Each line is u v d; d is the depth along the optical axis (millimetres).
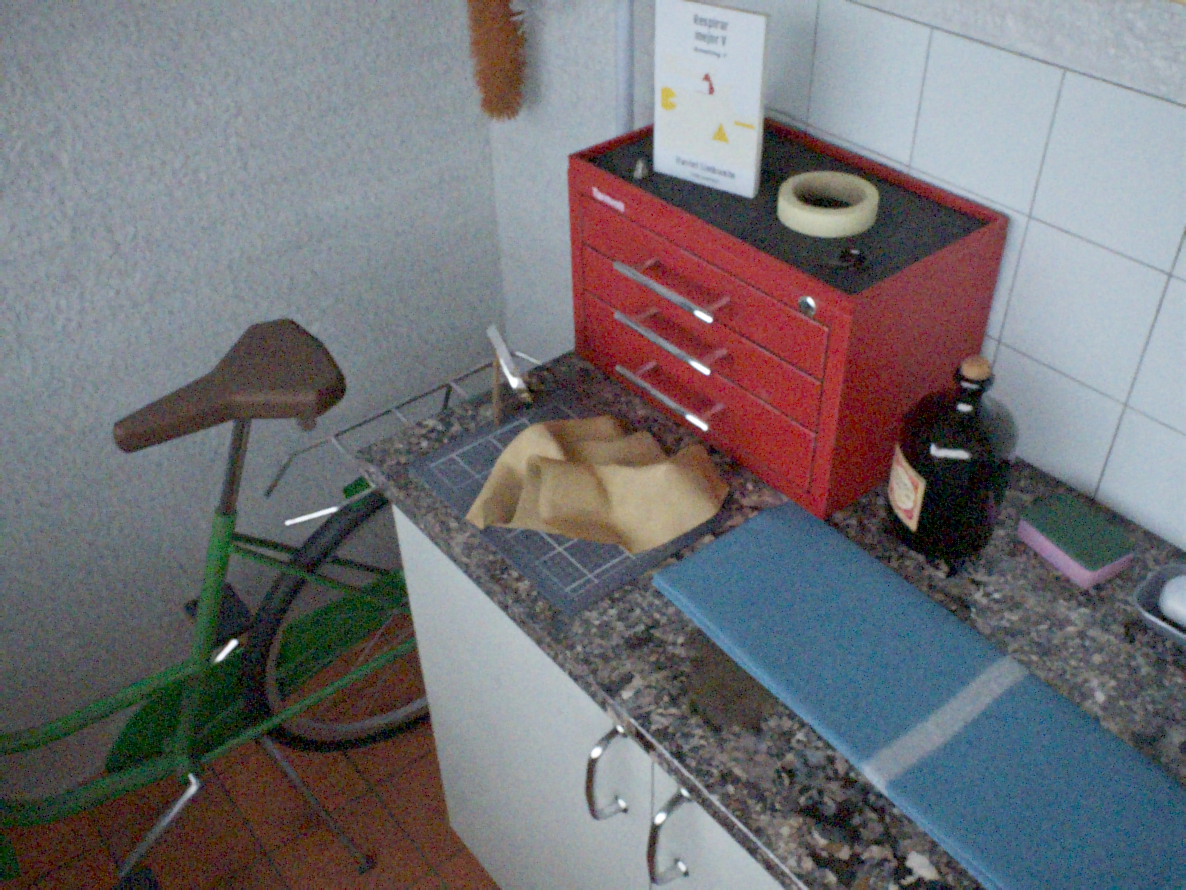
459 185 1899
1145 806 917
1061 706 997
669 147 1237
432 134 1816
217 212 1646
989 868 877
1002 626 1080
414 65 1734
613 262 1299
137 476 1777
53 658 1844
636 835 1193
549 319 1988
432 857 1881
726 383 1224
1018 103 1091
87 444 1695
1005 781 938
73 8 1394
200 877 1863
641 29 1482
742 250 1113
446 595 1355
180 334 1704
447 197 1895
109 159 1511
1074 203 1088
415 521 1241
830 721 987
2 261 1488
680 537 1181
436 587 1372
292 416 1346
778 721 1001
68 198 1502
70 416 1656
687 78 1177
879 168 1235
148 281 1631
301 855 1889
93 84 1452
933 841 908
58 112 1442
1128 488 1175
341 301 1861
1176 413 1096
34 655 1818
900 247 1119
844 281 1072
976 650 1046
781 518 1189
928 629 1067
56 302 1560
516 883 1643
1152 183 1019
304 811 1954
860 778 954
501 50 1615
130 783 1640
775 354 1145
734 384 1216
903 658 1041
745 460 1256
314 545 1603
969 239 1107
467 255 1984
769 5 1286
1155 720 993
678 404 1243
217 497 1895
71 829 1938
